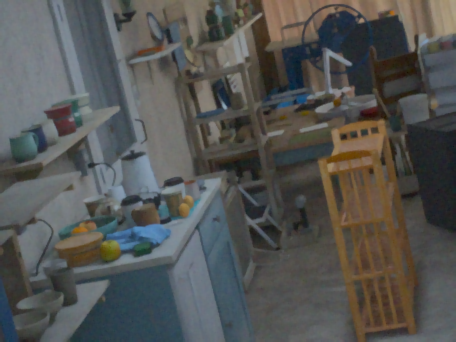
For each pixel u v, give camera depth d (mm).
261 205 7464
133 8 6709
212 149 7744
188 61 7435
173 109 7233
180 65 7190
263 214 7205
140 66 6595
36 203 3484
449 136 6390
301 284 6328
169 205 4546
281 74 11603
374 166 5048
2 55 4418
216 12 9134
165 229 4283
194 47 8358
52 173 4719
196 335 4181
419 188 6926
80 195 5026
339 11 11208
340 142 5748
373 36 10434
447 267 6023
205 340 4137
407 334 5214
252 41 11472
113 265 4038
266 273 6694
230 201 6468
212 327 4469
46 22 5039
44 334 3511
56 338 3446
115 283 4050
